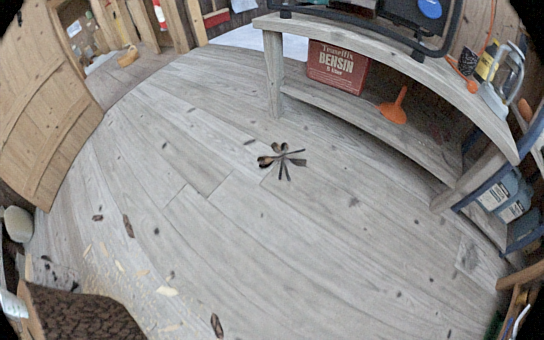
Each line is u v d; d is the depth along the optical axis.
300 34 0.415
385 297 0.423
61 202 0.691
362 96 0.636
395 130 0.539
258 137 0.779
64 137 0.731
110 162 0.798
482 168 0.275
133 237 0.579
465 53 0.240
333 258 0.516
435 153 0.480
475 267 0.362
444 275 0.402
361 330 0.380
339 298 0.450
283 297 0.469
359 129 0.769
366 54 0.346
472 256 0.394
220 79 1.060
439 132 0.487
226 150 0.757
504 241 0.305
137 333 0.359
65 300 0.203
